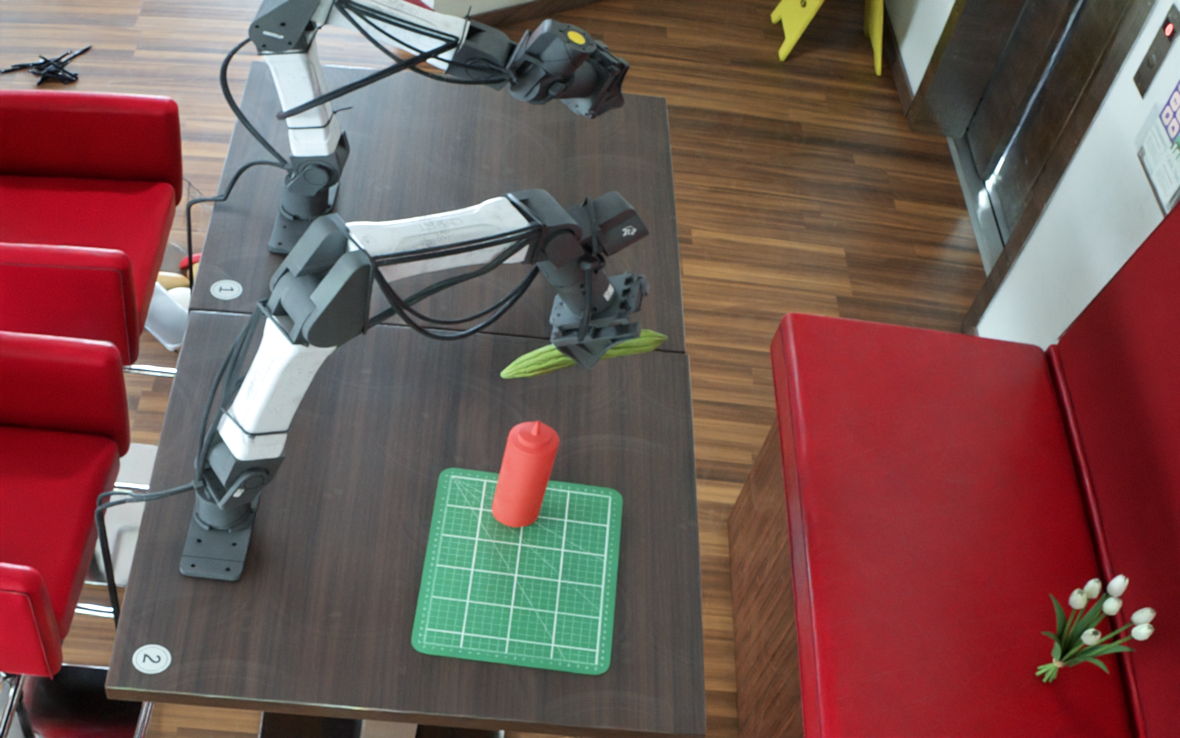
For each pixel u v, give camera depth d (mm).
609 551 1820
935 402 2450
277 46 1786
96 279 2118
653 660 1744
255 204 2119
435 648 1731
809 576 2260
